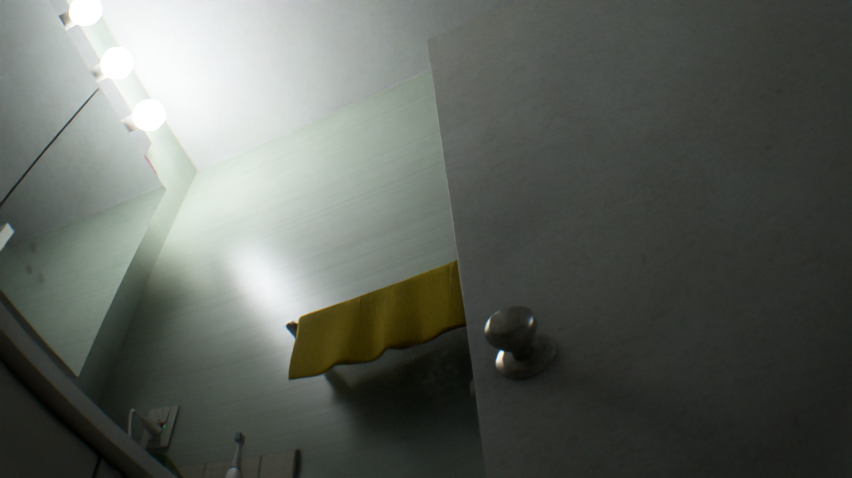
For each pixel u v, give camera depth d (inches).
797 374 18.90
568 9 59.76
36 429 19.70
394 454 31.83
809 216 25.99
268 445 35.68
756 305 23.28
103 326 51.79
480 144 45.53
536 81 50.27
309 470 32.58
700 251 27.89
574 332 27.04
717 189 31.06
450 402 34.16
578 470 19.94
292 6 77.58
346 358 36.73
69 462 20.08
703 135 35.51
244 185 73.21
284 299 50.48
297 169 71.17
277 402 39.44
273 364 43.42
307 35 78.52
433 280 40.79
